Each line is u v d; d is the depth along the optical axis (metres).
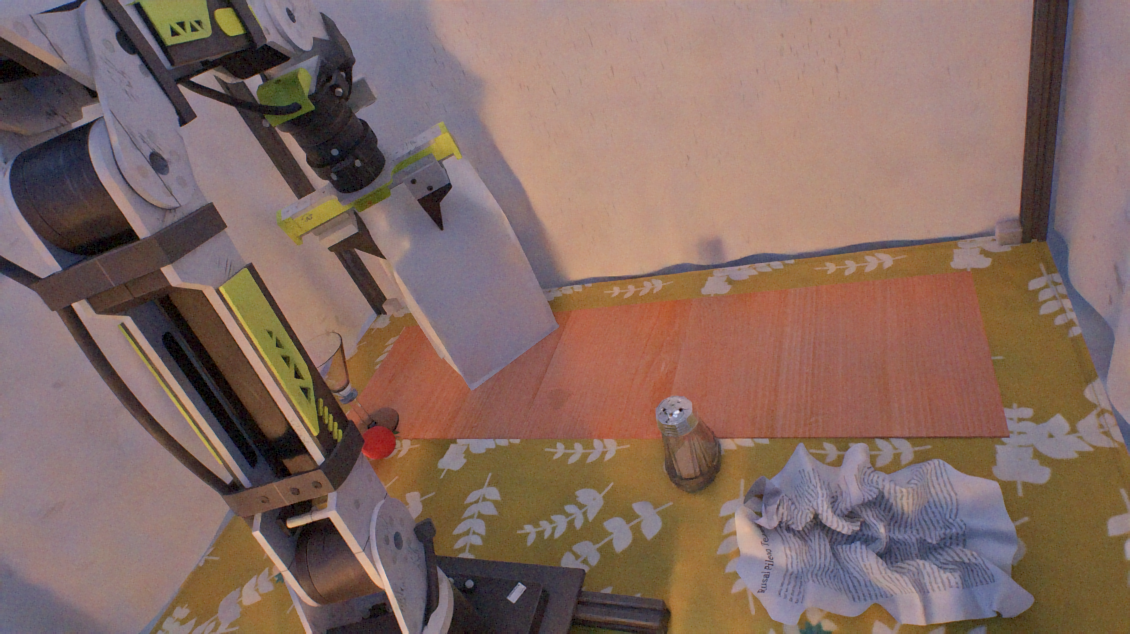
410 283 0.699
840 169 0.686
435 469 0.710
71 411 0.642
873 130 0.652
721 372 0.663
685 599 0.501
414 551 0.447
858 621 0.446
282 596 0.652
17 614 0.596
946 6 0.558
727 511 0.545
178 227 0.328
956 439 0.520
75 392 0.648
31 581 0.605
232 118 0.827
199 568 0.727
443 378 0.828
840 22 0.595
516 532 0.607
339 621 0.451
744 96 0.667
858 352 0.619
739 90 0.666
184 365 0.385
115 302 0.330
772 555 0.494
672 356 0.707
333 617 0.446
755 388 0.631
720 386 0.649
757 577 0.489
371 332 0.988
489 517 0.632
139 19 0.348
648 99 0.697
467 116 0.766
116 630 0.667
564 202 0.814
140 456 0.698
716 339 0.702
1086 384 0.515
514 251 0.749
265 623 0.633
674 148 0.721
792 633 0.455
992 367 0.554
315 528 0.427
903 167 0.665
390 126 0.811
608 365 0.733
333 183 0.611
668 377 0.685
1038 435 0.498
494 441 0.710
